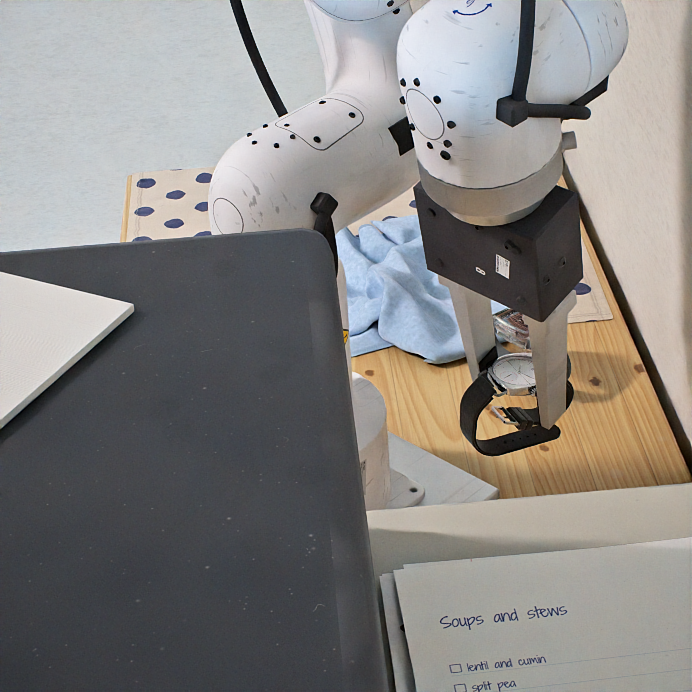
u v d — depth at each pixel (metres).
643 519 0.679
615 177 1.276
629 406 1.122
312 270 0.563
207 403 0.492
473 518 0.686
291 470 0.459
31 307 0.542
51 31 2.221
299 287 0.552
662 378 1.167
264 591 0.414
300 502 0.446
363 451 0.961
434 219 0.822
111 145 2.330
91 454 0.472
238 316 0.537
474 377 0.937
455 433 1.105
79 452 0.473
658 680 0.585
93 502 0.451
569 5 0.724
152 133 2.324
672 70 1.062
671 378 1.139
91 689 0.386
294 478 0.456
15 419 0.490
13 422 0.489
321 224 0.863
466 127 0.718
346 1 0.735
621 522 0.678
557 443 1.088
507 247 0.786
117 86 2.277
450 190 0.761
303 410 0.486
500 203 0.758
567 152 1.484
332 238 0.882
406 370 1.178
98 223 2.405
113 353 0.520
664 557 0.645
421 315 1.196
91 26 2.221
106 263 0.574
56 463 0.469
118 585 0.419
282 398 0.492
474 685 0.588
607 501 0.691
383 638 0.624
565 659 0.597
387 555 0.668
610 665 0.593
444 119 0.722
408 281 1.239
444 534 0.678
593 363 1.173
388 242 1.325
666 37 1.071
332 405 0.489
